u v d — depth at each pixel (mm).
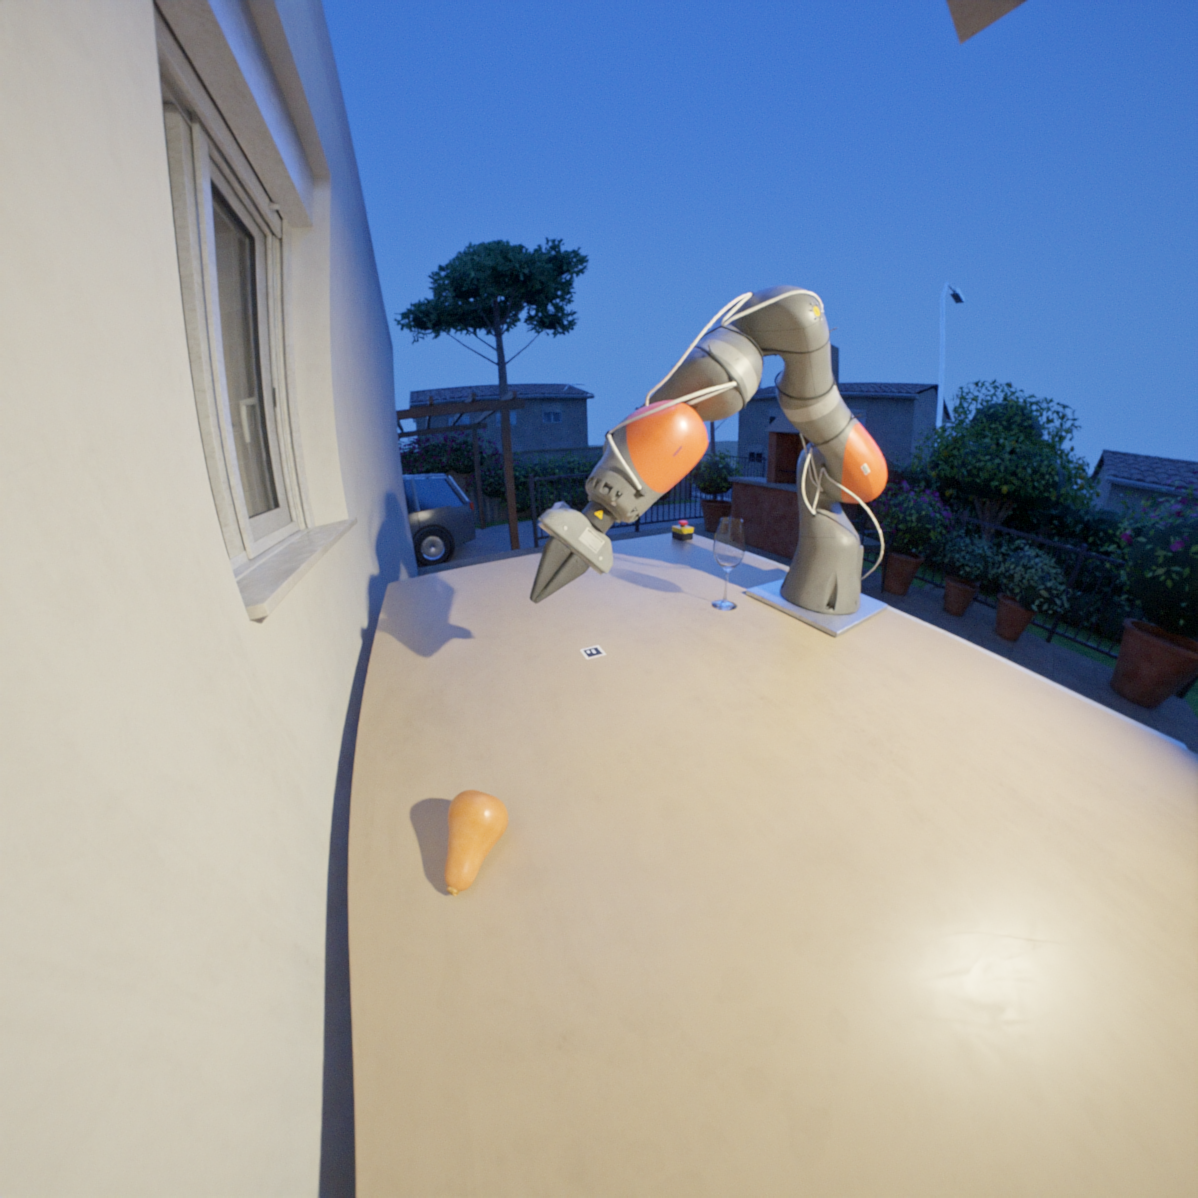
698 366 499
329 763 459
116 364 115
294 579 438
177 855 125
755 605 949
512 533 5426
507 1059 154
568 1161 96
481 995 201
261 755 279
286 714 368
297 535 761
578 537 529
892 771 410
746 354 491
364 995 177
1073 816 249
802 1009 179
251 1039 101
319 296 645
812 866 311
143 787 119
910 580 3059
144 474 155
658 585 1092
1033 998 122
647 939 260
